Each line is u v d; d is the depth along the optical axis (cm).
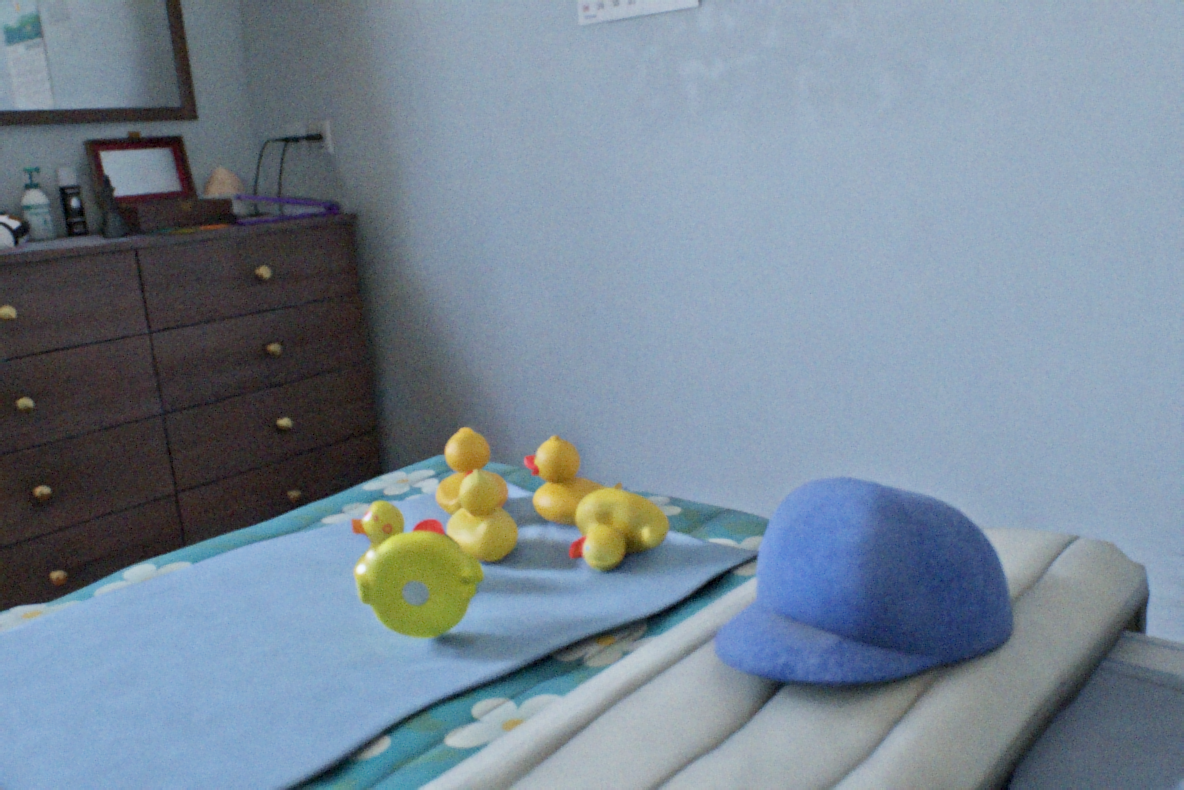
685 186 214.3
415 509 123.2
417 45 254.1
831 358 201.8
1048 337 175.3
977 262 180.1
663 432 232.0
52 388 220.5
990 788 67.4
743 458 219.9
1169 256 161.3
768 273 206.5
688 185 213.8
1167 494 168.9
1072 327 172.6
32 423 218.1
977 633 74.2
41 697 84.8
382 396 292.9
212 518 252.0
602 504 102.9
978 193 177.5
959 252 181.7
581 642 89.3
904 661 72.4
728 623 79.5
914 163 183.3
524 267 247.7
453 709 79.4
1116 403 170.8
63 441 223.3
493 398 264.4
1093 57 161.9
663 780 63.4
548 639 88.6
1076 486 177.8
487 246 254.0
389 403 291.6
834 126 191.1
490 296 257.1
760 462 217.4
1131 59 158.7
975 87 174.0
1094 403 173.0
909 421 194.4
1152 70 157.3
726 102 204.1
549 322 246.5
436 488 131.0
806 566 75.5
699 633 81.0
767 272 206.6
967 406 186.8
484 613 94.5
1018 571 88.8
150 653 91.3
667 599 94.6
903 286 189.5
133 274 231.5
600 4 216.9
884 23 181.2
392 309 281.8
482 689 82.0
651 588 97.2
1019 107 170.3
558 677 83.3
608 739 68.3
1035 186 171.4
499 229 250.2
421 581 85.7
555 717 70.7
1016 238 175.1
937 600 72.9
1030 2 165.9
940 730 67.9
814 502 76.9
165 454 241.2
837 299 198.3
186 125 286.8
